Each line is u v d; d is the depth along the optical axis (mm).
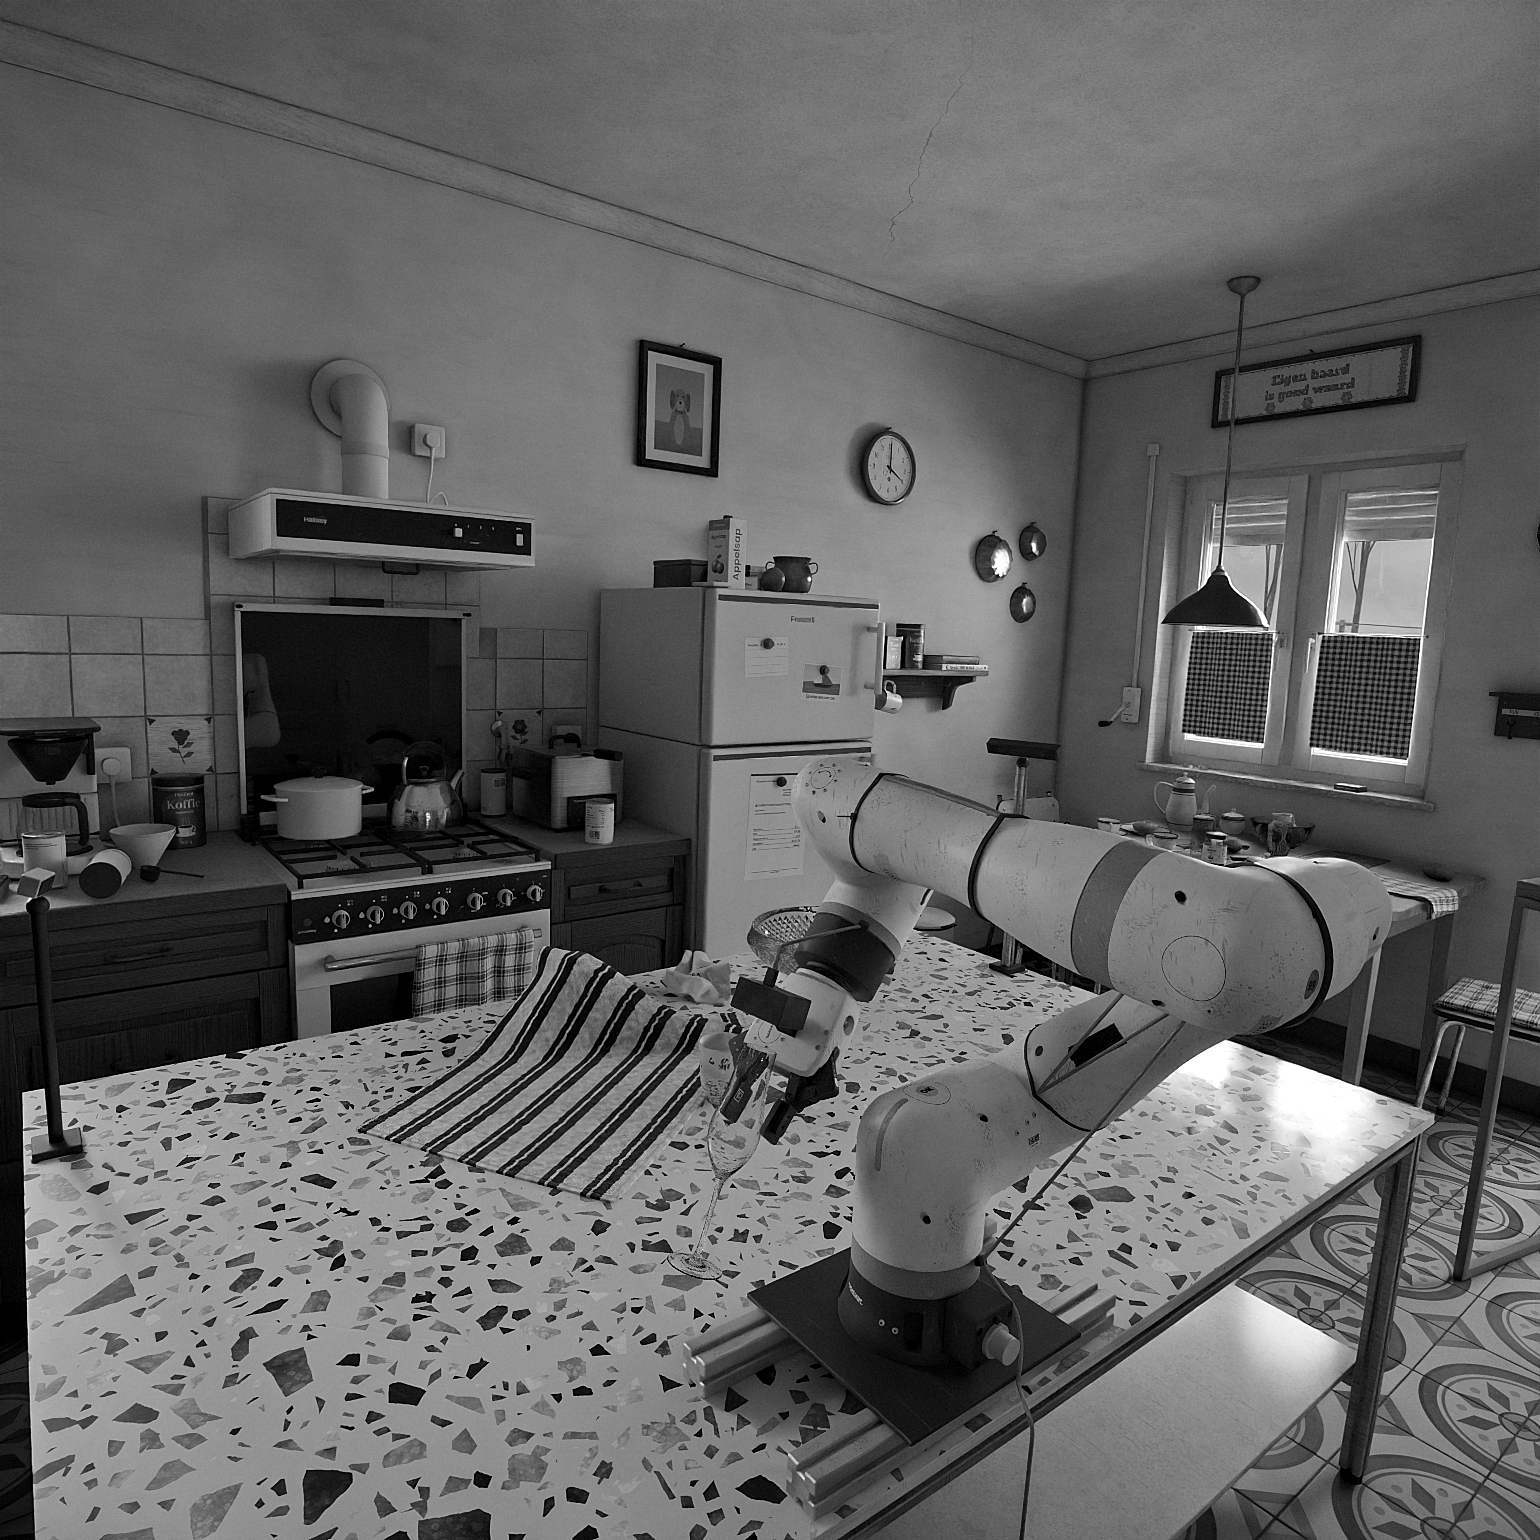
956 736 4183
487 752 2936
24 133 2095
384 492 2496
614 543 3102
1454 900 2994
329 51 2120
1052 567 4423
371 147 2499
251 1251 1172
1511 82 2032
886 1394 930
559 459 2954
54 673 2265
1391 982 3525
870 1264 994
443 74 2207
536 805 2730
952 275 3357
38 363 2170
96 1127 1436
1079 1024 1033
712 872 2682
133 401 2290
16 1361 1888
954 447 3951
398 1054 1735
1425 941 3430
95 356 2233
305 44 2094
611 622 3006
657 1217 1283
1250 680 3967
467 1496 850
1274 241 2936
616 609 2977
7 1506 1570
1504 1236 2503
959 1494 1428
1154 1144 1517
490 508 2848
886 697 3728
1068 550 4477
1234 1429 1562
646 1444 917
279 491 2056
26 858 1923
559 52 2109
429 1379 985
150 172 2245
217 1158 1372
